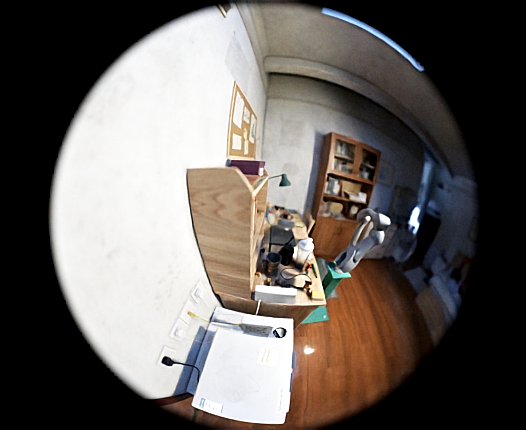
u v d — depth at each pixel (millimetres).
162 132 176
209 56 140
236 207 338
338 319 931
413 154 1049
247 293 528
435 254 887
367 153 1370
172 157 238
